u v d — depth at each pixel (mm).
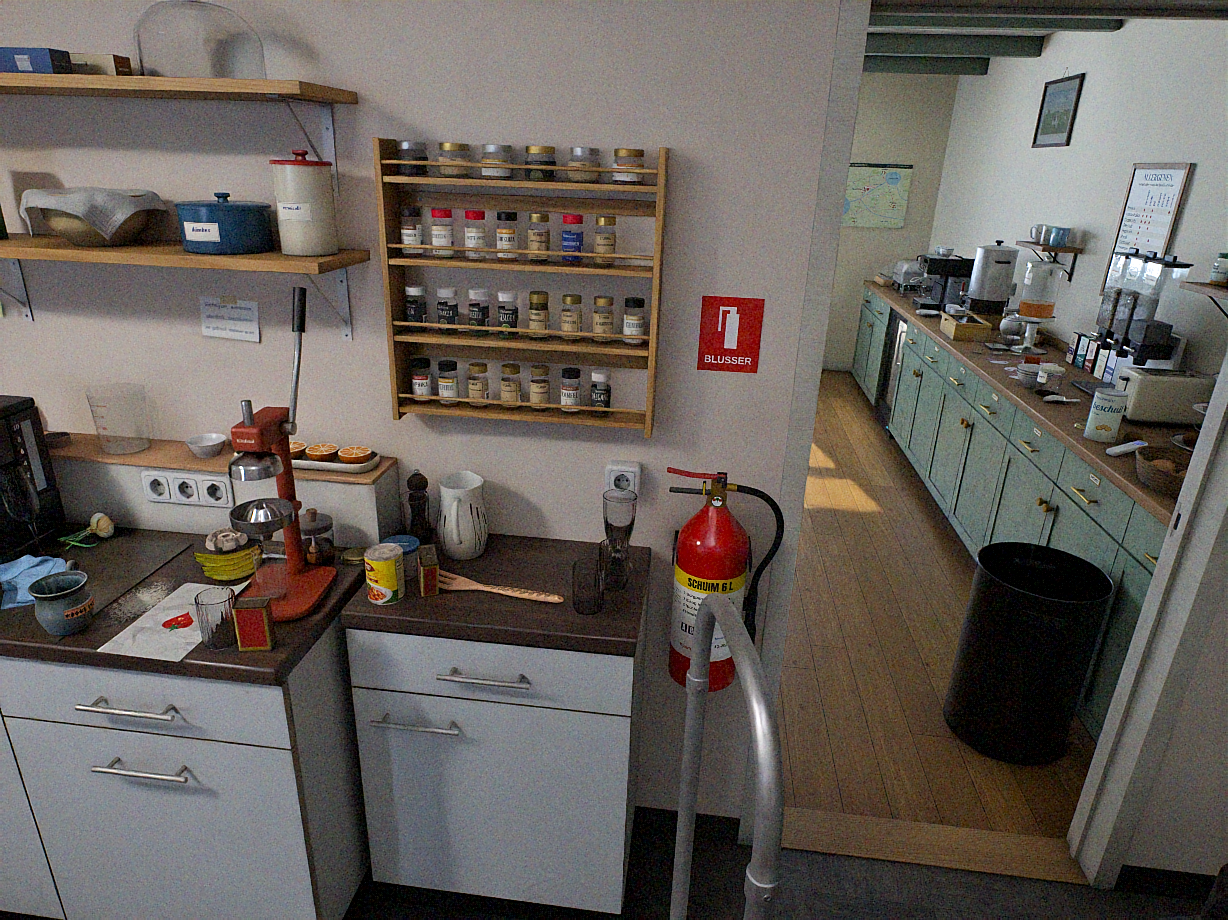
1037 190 4607
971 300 4587
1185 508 1769
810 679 2859
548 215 1570
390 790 1720
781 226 1562
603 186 1493
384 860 1802
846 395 6484
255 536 1820
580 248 1574
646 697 2019
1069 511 2719
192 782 1511
